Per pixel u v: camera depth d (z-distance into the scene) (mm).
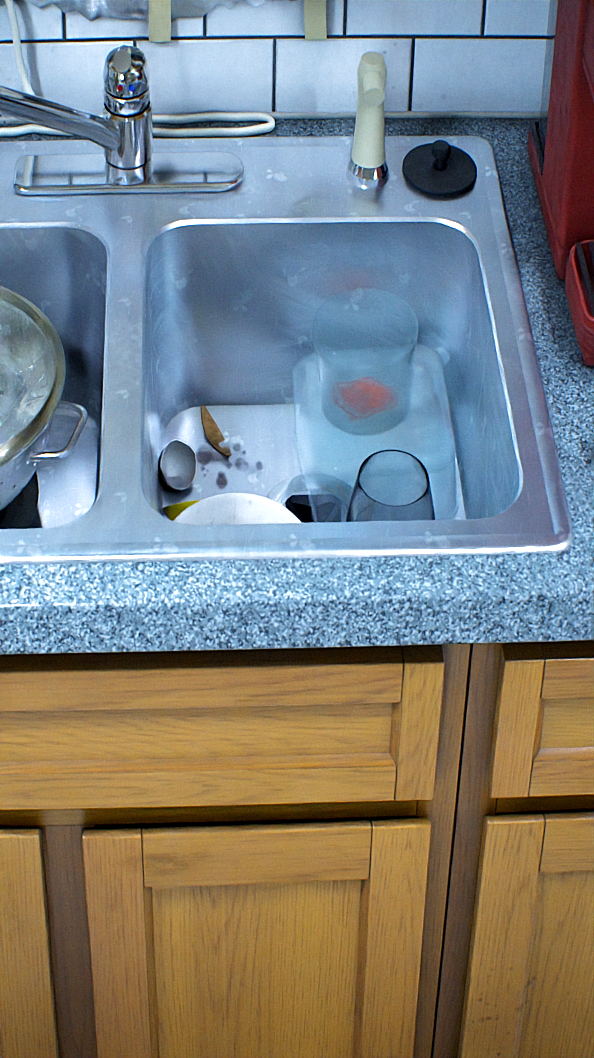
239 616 1593
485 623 1610
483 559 1623
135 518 1646
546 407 1753
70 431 2018
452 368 2013
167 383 2013
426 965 1890
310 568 1613
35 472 1945
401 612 1599
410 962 1854
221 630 1600
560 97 1841
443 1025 1942
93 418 2026
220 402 2045
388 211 1958
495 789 1733
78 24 2008
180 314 1989
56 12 1999
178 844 1752
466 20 2026
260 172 2002
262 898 1806
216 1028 1905
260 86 2058
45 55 2025
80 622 1589
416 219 1954
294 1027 1910
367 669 1650
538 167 1971
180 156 2002
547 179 1917
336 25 2023
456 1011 1931
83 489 1958
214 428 2019
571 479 1693
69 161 1993
